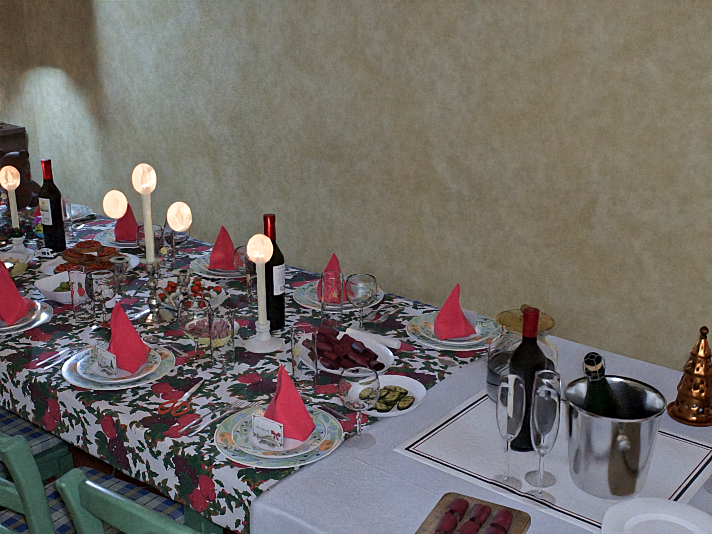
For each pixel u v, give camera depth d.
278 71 3.684
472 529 1.576
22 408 2.286
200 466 1.857
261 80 3.757
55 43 4.602
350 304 2.611
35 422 2.262
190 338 2.402
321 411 2.006
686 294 2.830
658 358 2.944
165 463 1.938
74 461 3.295
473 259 3.306
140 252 3.149
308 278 2.897
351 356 2.241
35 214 3.476
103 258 2.922
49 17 4.579
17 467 1.713
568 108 2.924
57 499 2.198
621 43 2.762
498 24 3.007
